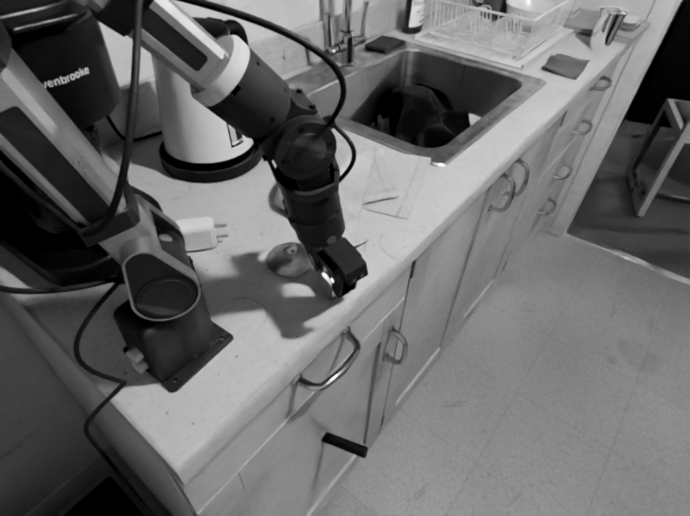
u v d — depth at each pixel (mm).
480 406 1467
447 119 1230
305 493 973
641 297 1838
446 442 1376
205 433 448
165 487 667
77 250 572
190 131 712
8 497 1060
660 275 1935
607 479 1310
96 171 337
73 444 1148
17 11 383
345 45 1105
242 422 478
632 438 1402
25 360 929
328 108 1100
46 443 1076
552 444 1381
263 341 530
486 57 1223
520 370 1570
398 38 1329
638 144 2772
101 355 510
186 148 732
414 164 819
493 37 1288
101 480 1269
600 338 1681
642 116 2958
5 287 318
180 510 741
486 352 1621
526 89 1078
